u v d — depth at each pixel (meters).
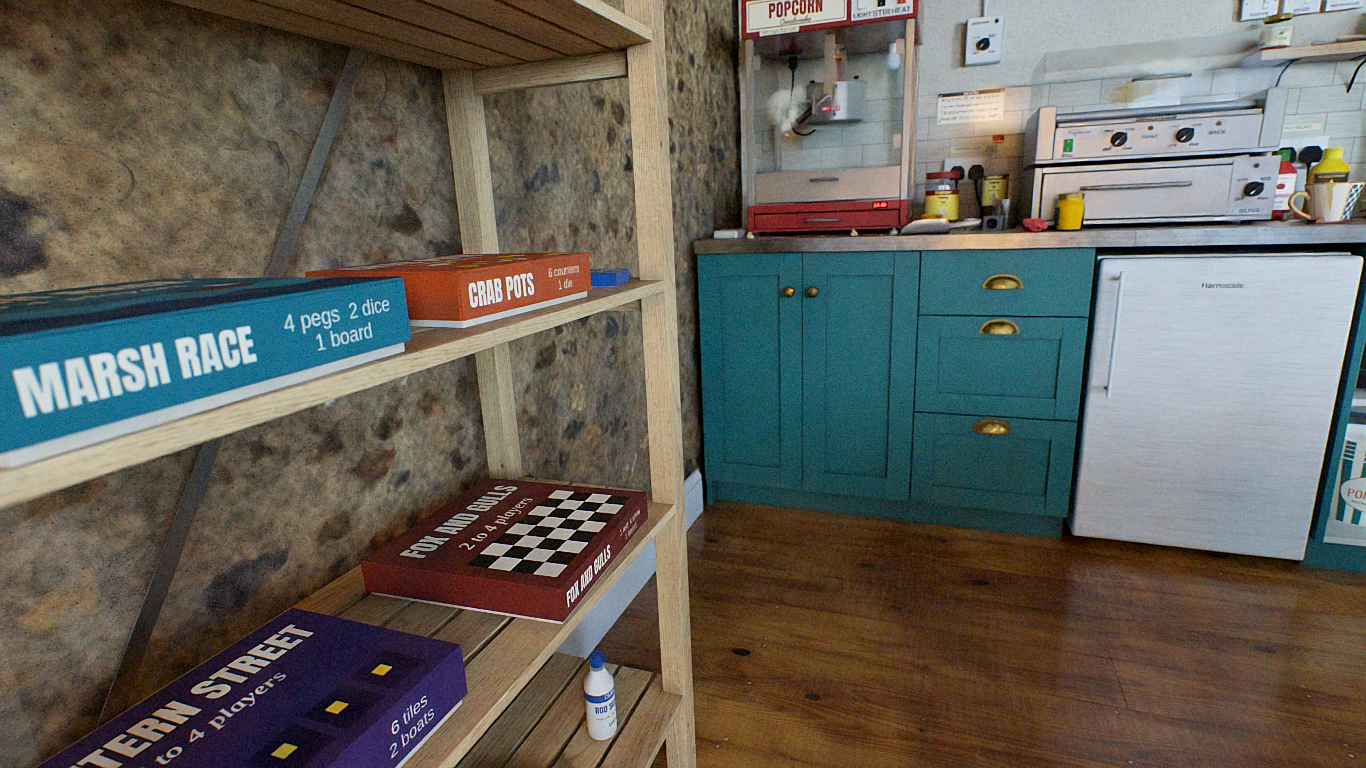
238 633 0.844
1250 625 1.647
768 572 1.975
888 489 2.175
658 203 0.994
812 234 2.282
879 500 2.267
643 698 1.196
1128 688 1.456
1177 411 1.853
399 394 1.079
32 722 0.655
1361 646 1.557
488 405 1.193
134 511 0.727
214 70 0.785
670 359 1.056
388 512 1.069
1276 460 1.801
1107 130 1.869
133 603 0.732
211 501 0.806
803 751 1.325
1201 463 1.863
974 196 2.435
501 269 0.696
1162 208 1.839
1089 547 2.039
